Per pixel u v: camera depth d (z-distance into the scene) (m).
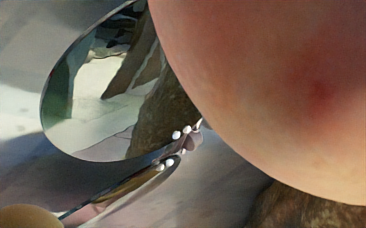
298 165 0.102
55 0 0.181
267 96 0.096
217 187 0.291
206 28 0.098
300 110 0.095
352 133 0.094
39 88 0.211
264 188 0.301
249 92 0.097
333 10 0.088
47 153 0.243
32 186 0.261
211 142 0.259
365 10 0.088
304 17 0.089
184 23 0.101
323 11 0.088
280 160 0.104
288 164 0.104
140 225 0.309
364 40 0.088
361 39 0.088
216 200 0.302
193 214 0.309
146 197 0.286
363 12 0.088
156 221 0.308
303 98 0.093
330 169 0.100
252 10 0.092
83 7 0.185
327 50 0.090
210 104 0.106
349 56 0.089
